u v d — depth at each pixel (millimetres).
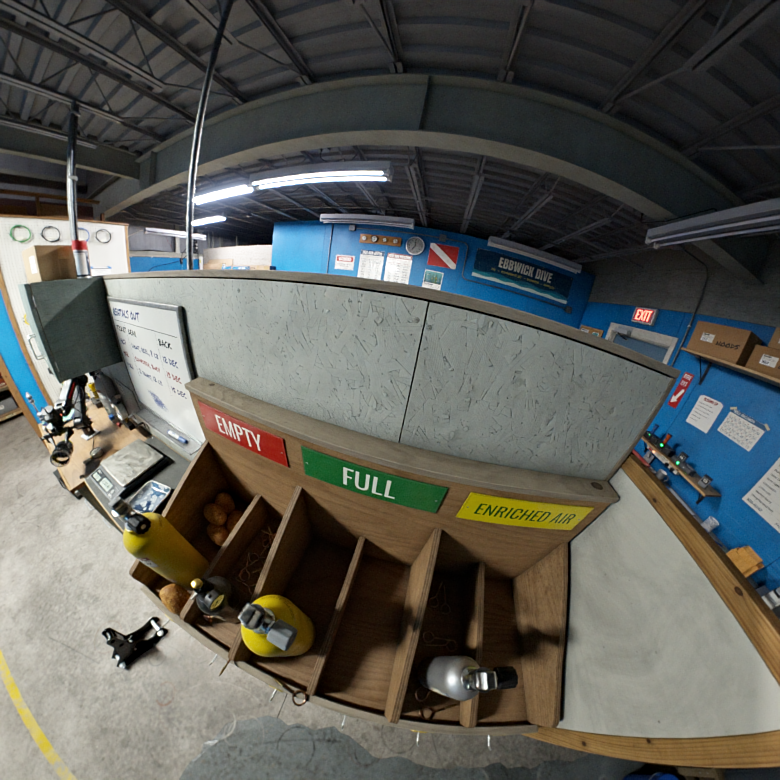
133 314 463
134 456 606
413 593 423
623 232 1597
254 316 385
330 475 439
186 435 642
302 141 865
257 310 379
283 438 428
